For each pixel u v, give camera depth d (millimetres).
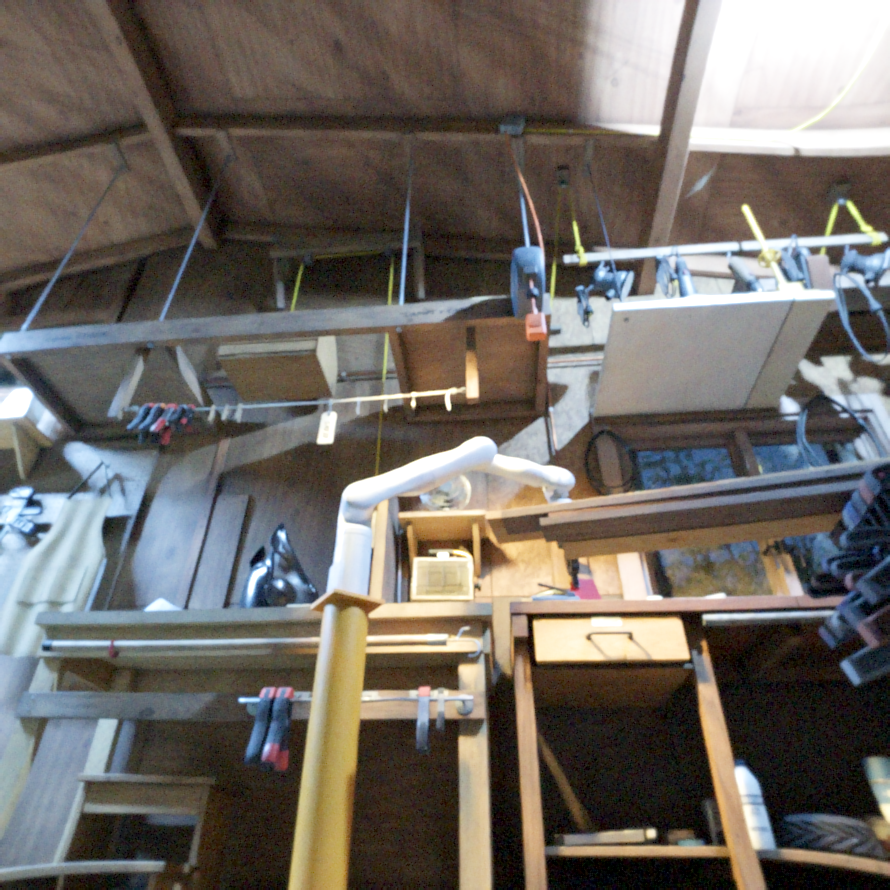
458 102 2881
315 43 2824
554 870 1745
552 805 1844
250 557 2461
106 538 2562
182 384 2599
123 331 2444
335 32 2761
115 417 2231
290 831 1876
